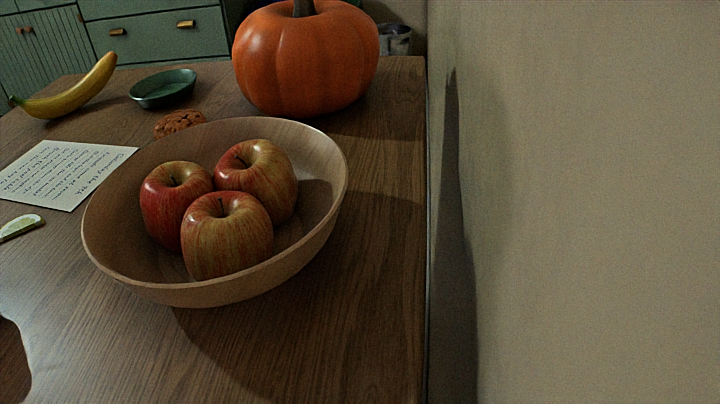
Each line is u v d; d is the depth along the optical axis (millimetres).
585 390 112
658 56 81
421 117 575
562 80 145
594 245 115
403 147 519
